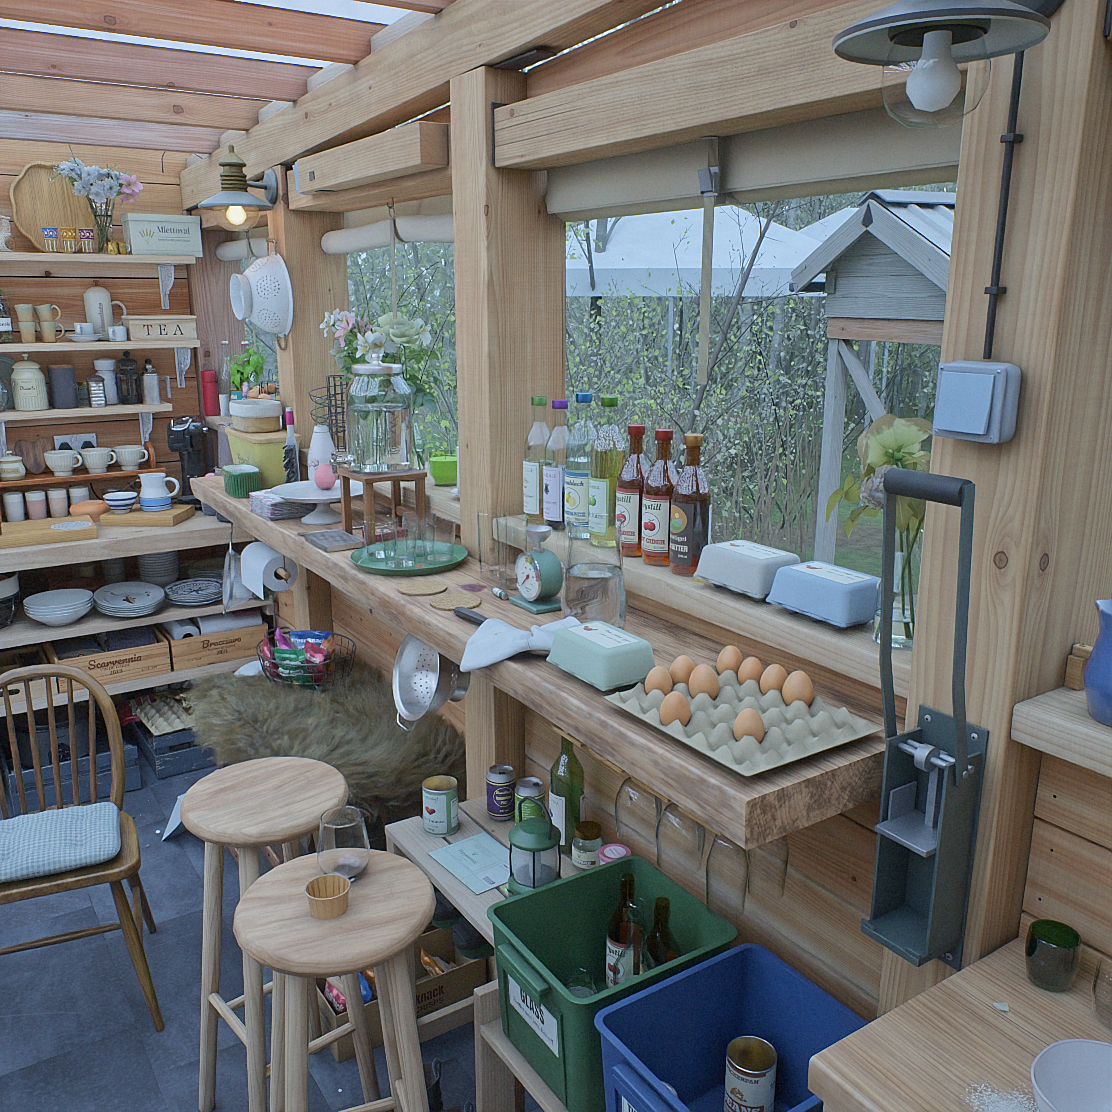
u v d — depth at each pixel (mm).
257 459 3088
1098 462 1197
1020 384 1126
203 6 2230
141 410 3865
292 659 2910
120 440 4021
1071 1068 1041
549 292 2172
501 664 1668
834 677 1540
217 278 4044
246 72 2720
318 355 3185
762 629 1549
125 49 2551
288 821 1894
